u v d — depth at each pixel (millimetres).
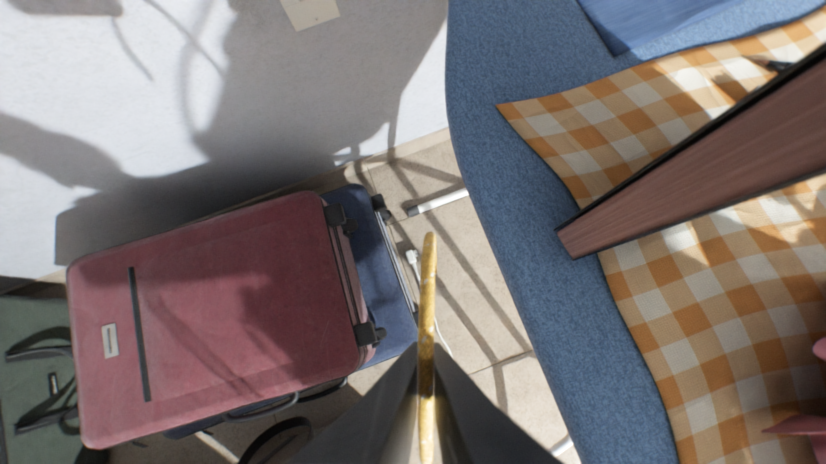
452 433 82
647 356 223
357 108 856
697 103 252
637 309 228
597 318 230
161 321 640
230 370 621
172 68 578
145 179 823
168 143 738
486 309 1070
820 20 259
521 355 1041
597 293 233
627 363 224
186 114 681
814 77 74
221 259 655
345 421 77
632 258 235
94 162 714
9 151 617
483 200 251
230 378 623
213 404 617
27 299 982
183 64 578
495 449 68
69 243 967
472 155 256
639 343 224
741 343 222
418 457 1005
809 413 213
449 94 269
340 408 1041
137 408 623
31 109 558
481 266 1095
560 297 234
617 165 247
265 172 982
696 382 219
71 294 668
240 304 637
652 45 264
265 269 647
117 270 672
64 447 938
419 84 854
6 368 874
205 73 609
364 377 1053
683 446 212
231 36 562
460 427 75
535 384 1024
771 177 92
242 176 959
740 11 265
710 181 109
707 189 112
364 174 1171
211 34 547
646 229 150
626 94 256
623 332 228
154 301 649
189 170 851
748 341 222
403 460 91
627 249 236
